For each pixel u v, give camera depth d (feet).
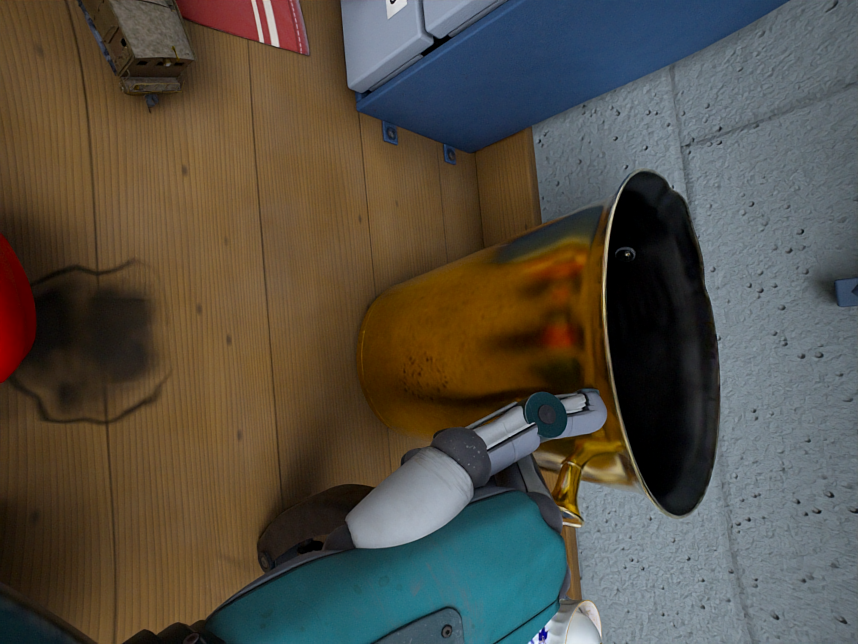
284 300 1.183
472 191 1.808
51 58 0.893
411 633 0.384
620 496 1.557
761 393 1.278
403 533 0.433
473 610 0.413
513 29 1.109
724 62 1.322
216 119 1.104
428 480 0.468
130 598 0.885
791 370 1.233
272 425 1.126
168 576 0.933
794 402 1.231
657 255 1.177
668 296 1.213
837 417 1.182
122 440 0.902
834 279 1.176
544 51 1.206
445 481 0.471
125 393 0.914
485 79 1.314
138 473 0.915
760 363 1.278
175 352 0.988
